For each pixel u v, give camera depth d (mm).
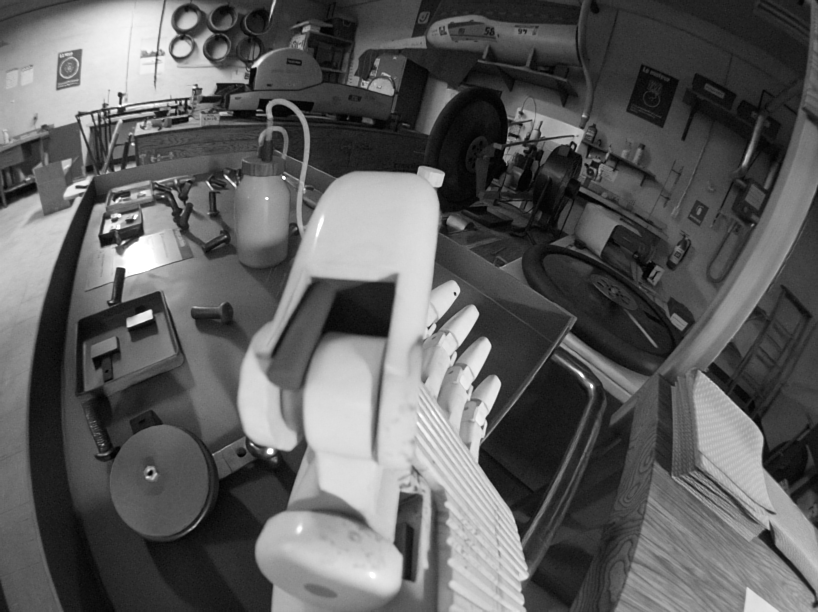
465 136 854
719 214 1690
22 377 569
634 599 82
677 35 1227
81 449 108
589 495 311
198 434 157
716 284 1888
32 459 61
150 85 2617
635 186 2245
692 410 189
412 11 3007
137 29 1843
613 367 430
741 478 121
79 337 160
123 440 130
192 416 165
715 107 1174
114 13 1379
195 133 1194
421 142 2504
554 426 1215
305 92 1704
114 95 2261
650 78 1671
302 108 1910
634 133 2044
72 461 98
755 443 149
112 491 89
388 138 2218
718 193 1634
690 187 1834
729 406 185
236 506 131
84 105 1956
